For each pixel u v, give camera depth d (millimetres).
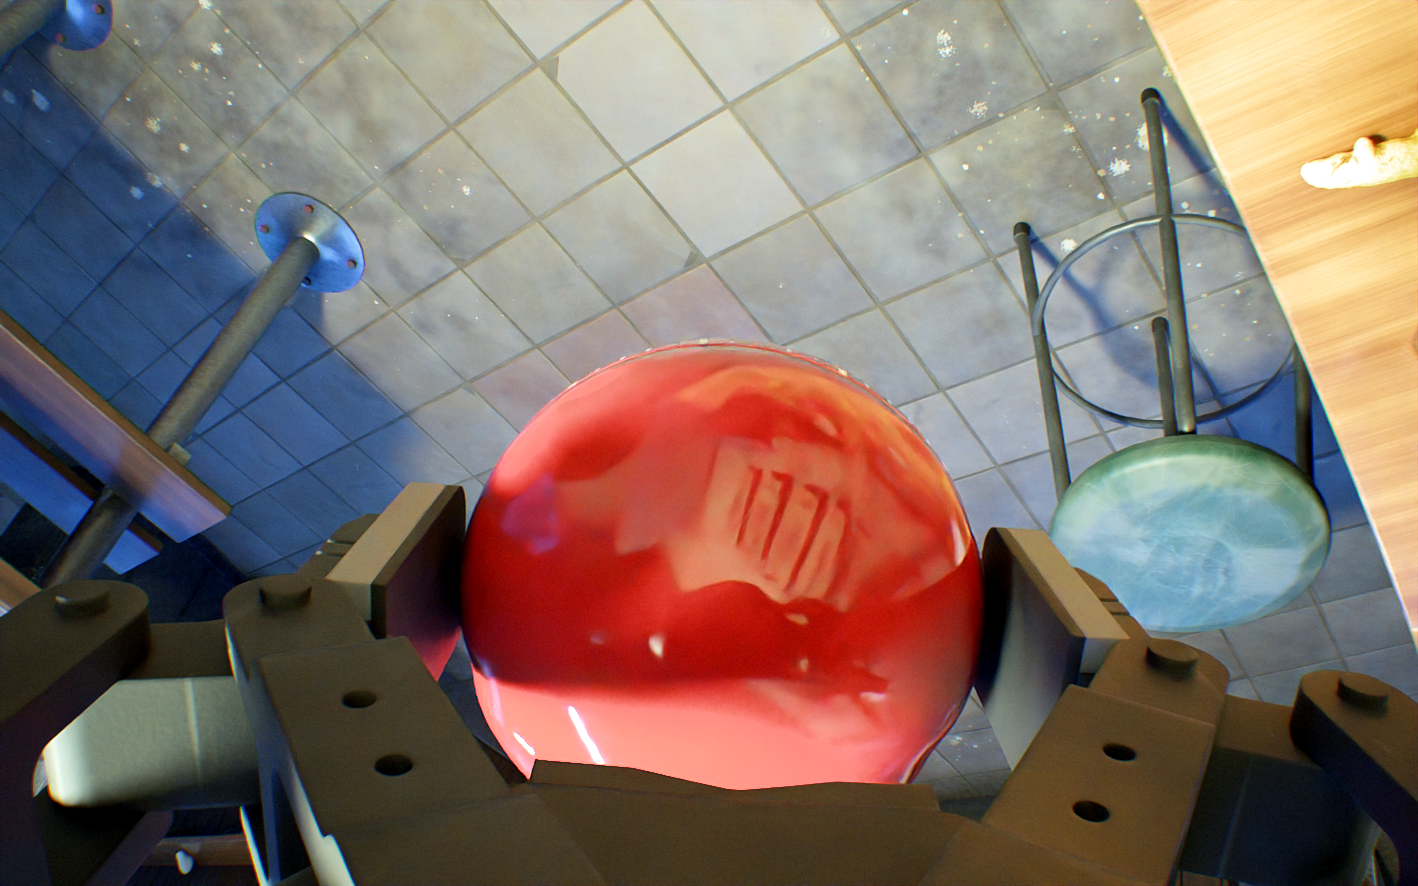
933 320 1681
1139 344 1615
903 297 1664
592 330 1869
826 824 74
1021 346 1675
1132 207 1453
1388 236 412
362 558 113
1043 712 115
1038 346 1328
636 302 1799
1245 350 1573
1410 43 355
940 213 1539
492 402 2068
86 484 1465
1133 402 1699
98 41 1639
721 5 1387
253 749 96
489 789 65
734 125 1515
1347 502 1736
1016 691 125
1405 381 460
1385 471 500
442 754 68
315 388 2169
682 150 1566
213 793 96
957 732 2546
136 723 92
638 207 1658
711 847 71
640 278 1760
